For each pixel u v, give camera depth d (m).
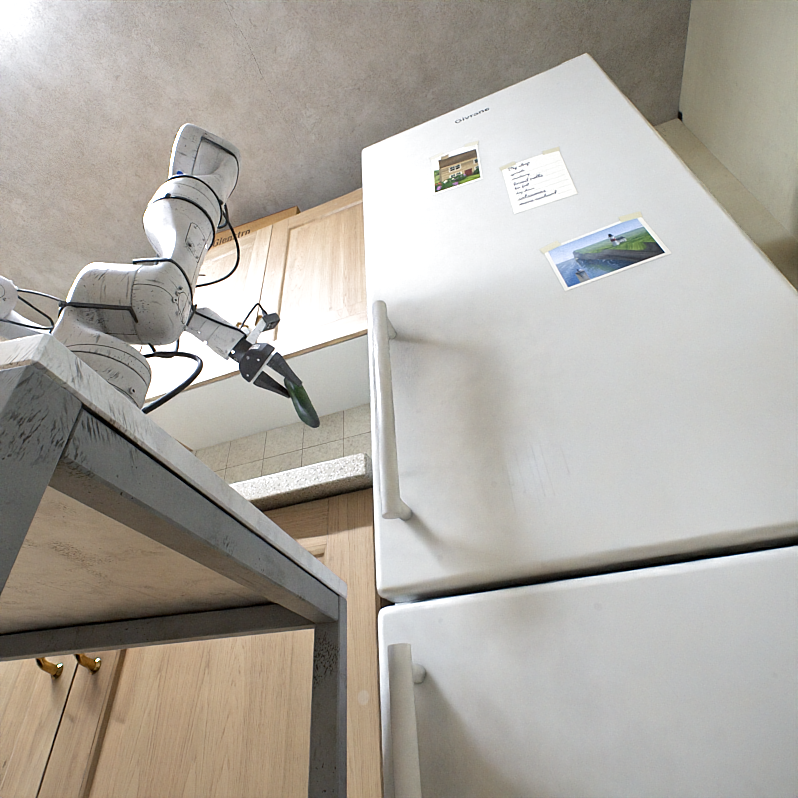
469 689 0.433
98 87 1.552
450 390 0.632
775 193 1.312
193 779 0.532
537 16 1.466
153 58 1.496
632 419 0.518
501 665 0.434
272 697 0.551
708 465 0.465
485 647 0.447
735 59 1.326
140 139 1.692
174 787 0.535
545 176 0.814
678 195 0.678
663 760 0.361
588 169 0.783
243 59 1.512
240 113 1.642
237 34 1.458
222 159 0.779
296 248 1.595
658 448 0.491
